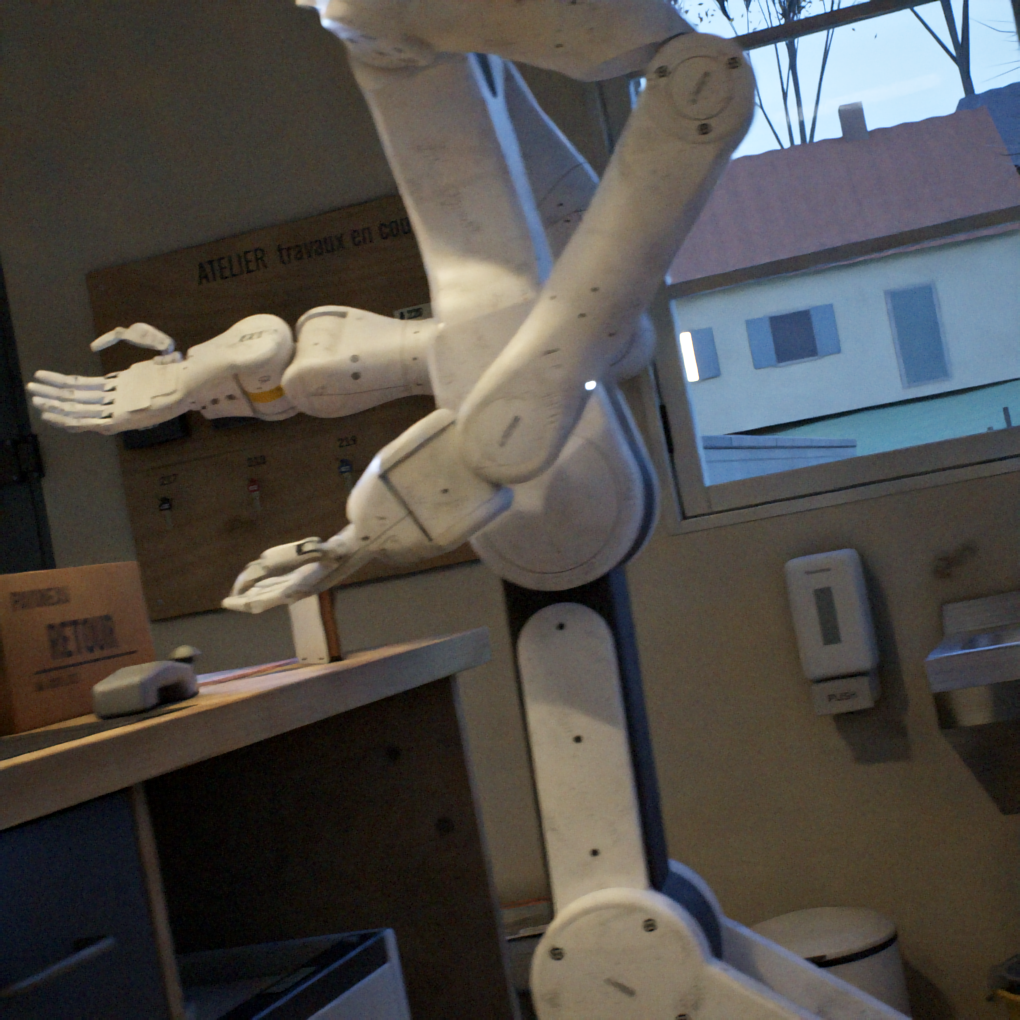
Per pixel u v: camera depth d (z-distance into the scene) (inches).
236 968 78.60
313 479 126.96
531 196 70.41
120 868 55.67
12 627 66.18
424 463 59.01
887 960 108.22
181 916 88.75
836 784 117.67
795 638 118.21
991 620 114.10
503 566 64.79
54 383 81.79
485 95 66.53
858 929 108.04
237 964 78.58
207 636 130.28
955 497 115.09
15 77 133.66
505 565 64.79
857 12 117.36
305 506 127.18
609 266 58.06
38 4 132.97
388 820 85.53
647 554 120.89
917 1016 116.54
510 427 58.23
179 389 80.13
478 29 58.53
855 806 117.35
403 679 74.92
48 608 68.94
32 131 133.36
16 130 133.74
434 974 85.05
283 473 127.60
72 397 81.40
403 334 77.73
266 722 62.89
